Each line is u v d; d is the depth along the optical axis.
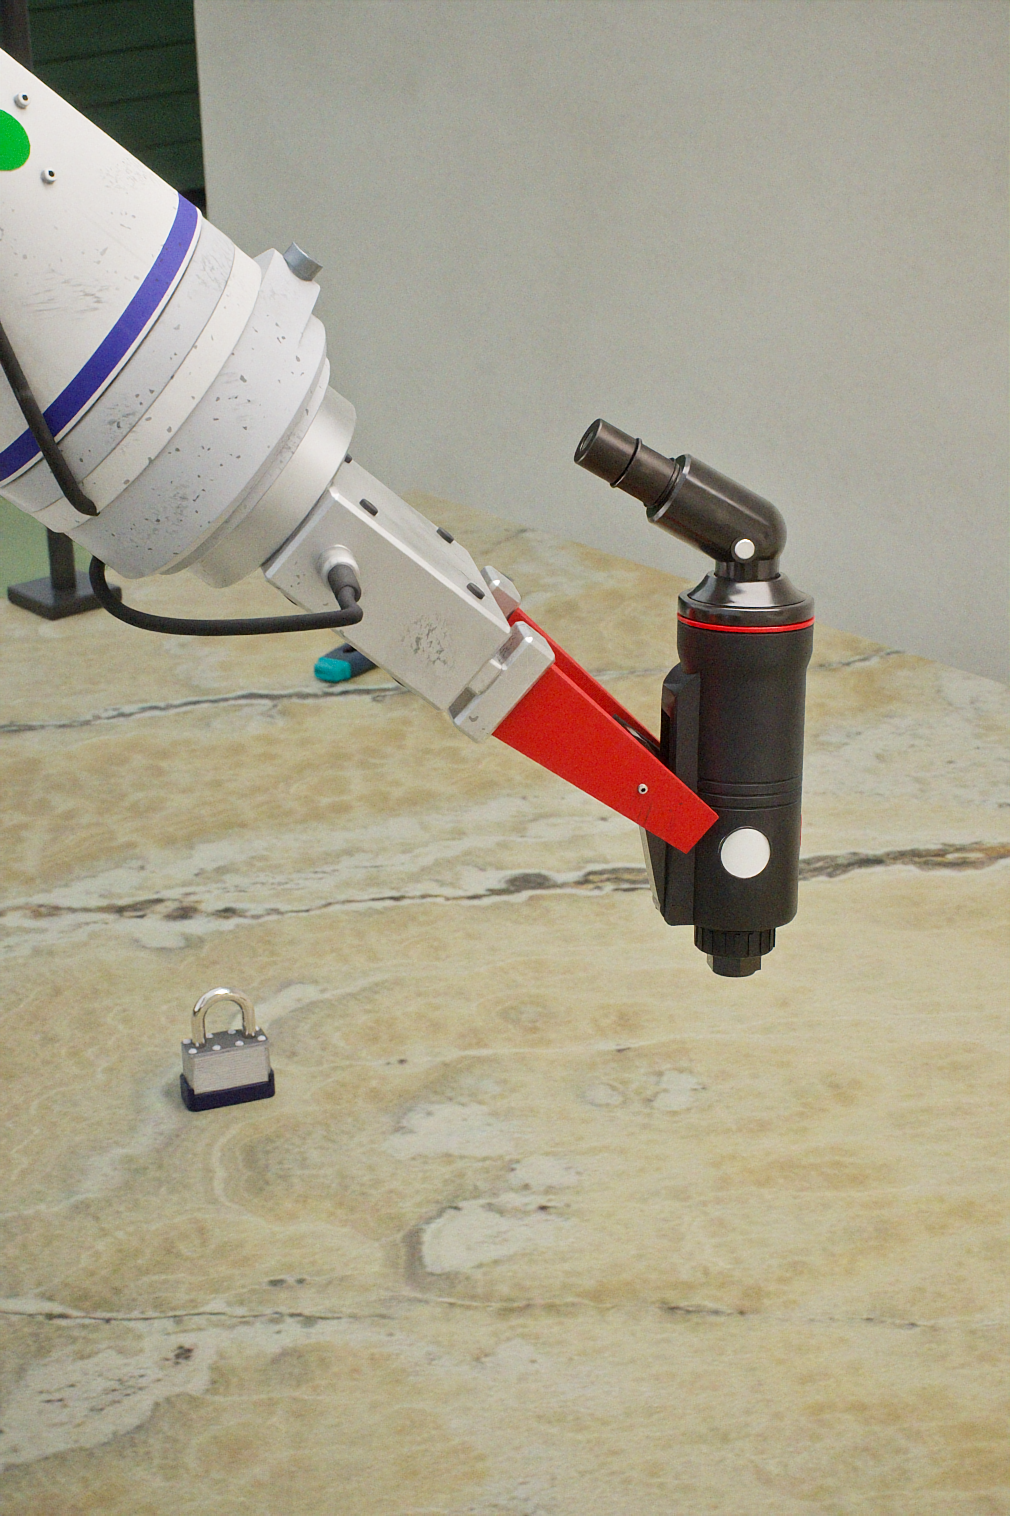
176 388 0.824
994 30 2.122
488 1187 1.368
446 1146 1.404
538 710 0.900
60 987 1.572
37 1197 1.371
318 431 0.861
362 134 2.719
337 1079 1.469
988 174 2.161
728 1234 1.324
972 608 2.285
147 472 0.832
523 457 2.660
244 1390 1.223
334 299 2.818
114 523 0.845
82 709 1.951
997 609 2.265
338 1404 1.211
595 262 2.517
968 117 2.161
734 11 2.315
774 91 2.304
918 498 2.298
